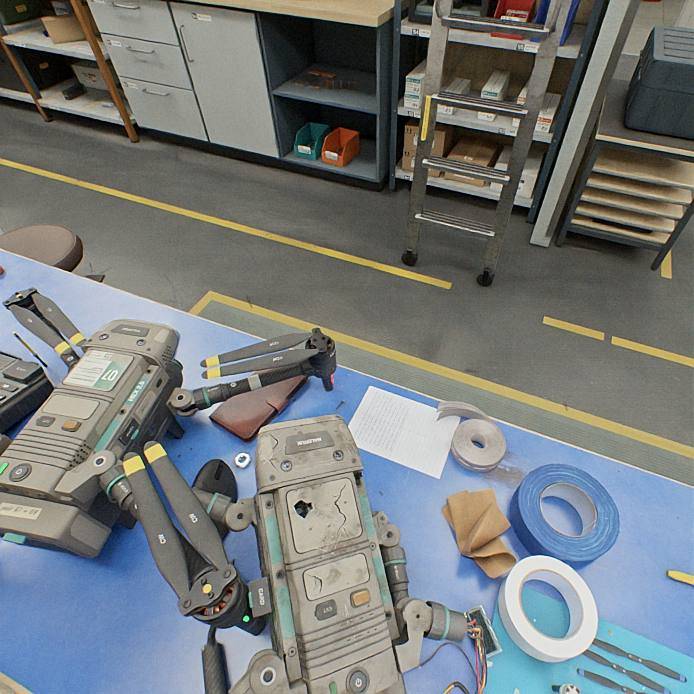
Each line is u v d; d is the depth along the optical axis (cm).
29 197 257.3
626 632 56.1
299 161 268.4
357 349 185.8
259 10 207.9
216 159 290.4
